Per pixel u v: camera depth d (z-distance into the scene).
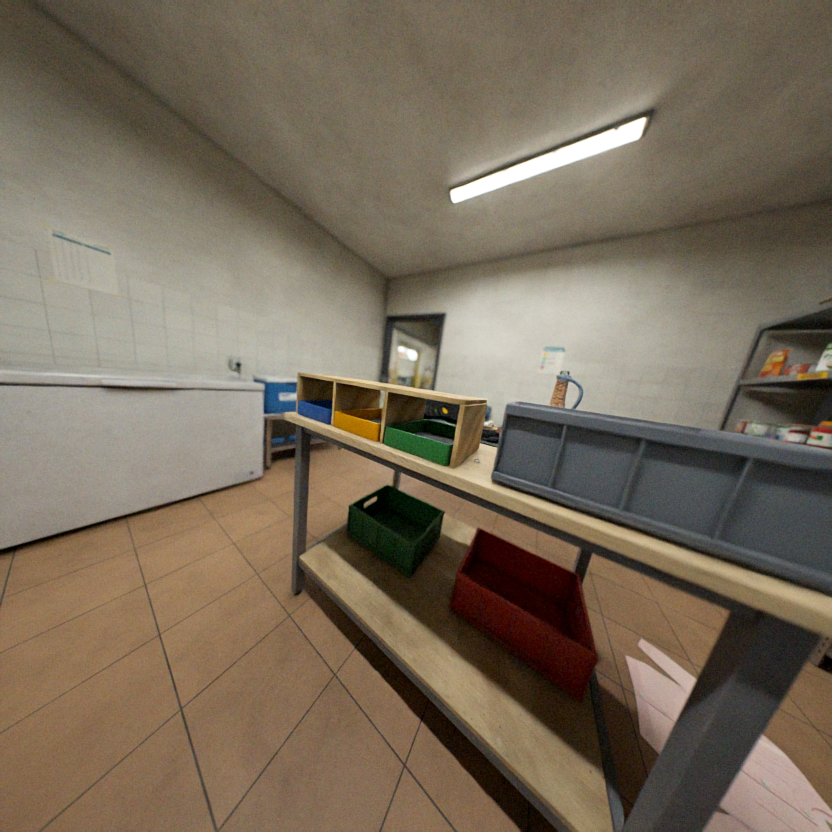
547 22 0.896
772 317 1.575
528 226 1.983
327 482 1.892
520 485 0.389
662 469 0.300
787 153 1.212
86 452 1.043
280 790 0.501
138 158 1.350
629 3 0.830
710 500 0.280
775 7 0.798
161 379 1.198
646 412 1.969
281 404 1.985
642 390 1.972
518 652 0.639
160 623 0.773
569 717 0.538
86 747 0.521
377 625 0.680
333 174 1.726
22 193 1.095
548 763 0.466
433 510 1.097
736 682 0.274
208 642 0.740
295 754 0.550
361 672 0.717
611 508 0.329
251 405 1.600
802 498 0.245
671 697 0.758
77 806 0.454
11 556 0.929
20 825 0.430
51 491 0.986
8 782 0.469
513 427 0.394
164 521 1.227
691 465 0.286
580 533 0.326
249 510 1.410
